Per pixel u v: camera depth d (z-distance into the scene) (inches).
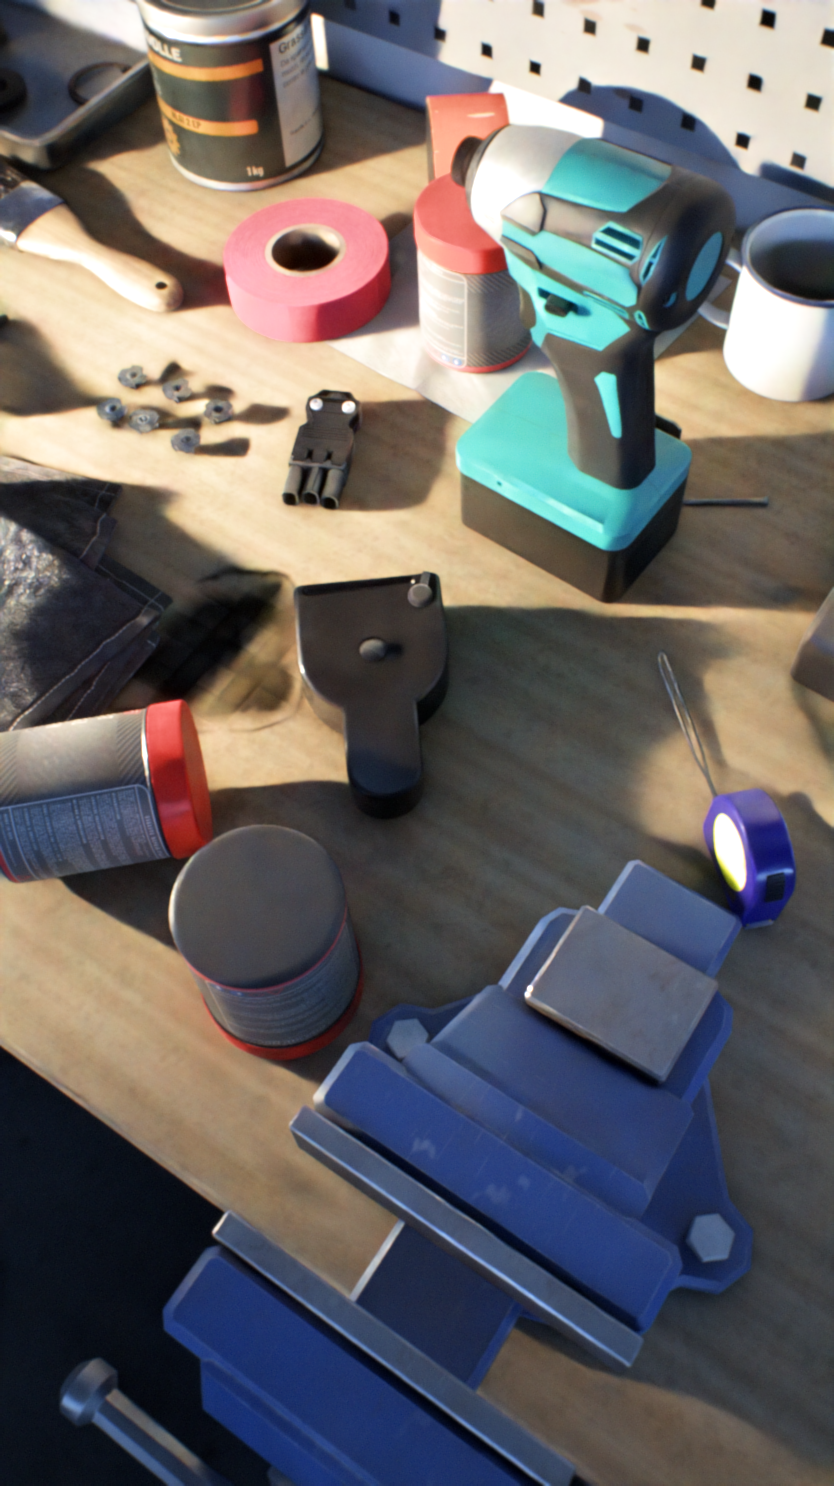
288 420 30.73
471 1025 17.90
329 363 31.70
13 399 31.35
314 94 34.51
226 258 32.03
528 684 26.60
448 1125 15.75
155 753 22.53
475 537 28.69
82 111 35.12
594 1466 19.26
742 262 29.19
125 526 29.14
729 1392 19.73
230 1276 14.92
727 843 23.30
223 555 28.62
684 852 24.51
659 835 24.71
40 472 29.81
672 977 18.79
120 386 31.48
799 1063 22.34
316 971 19.90
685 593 27.72
